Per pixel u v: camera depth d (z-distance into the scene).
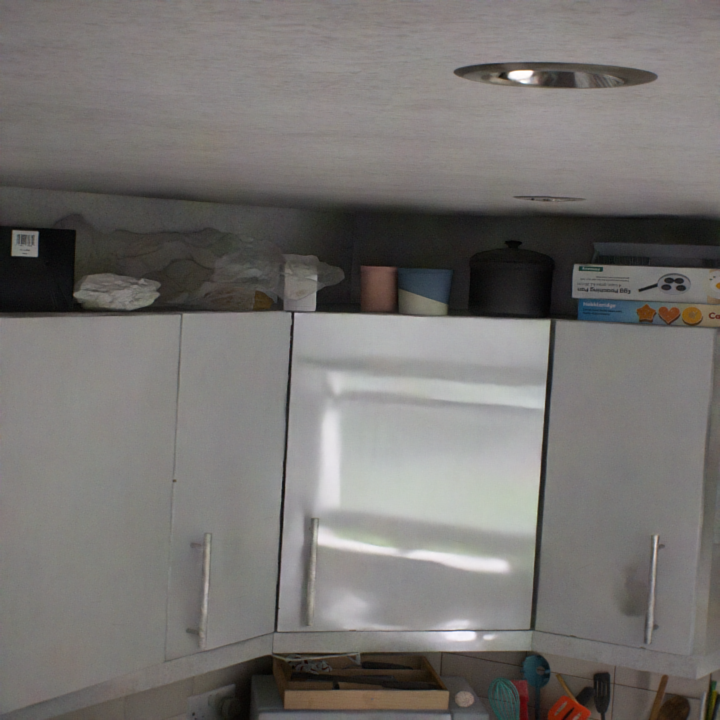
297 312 2.948
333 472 2.987
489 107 1.086
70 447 2.480
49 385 2.425
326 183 2.257
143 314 2.648
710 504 2.912
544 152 1.492
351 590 3.014
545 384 3.049
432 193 2.455
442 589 3.048
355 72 0.912
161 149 1.651
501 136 1.326
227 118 1.249
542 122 1.184
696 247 2.933
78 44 0.833
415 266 3.583
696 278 2.918
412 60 0.849
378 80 0.948
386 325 2.981
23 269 2.434
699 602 2.930
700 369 2.887
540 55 0.810
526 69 0.847
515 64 0.841
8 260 2.408
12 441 2.366
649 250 2.986
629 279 2.985
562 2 0.646
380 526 3.014
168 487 2.707
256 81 0.978
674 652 2.934
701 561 2.925
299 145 1.518
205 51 0.843
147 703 3.220
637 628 2.971
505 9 0.669
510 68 0.848
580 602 3.031
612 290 3.003
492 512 3.053
